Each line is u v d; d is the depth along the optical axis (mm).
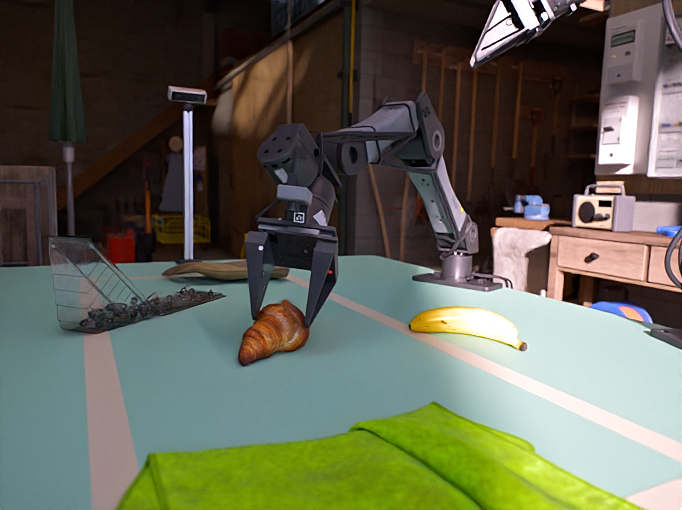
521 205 3273
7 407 484
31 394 515
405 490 337
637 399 542
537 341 746
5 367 587
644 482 385
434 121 952
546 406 518
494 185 5337
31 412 475
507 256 2947
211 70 9835
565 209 5802
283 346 660
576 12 4529
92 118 9113
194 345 686
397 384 567
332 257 649
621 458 419
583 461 413
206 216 9055
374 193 4595
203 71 9776
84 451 408
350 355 661
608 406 522
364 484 350
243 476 367
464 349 699
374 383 568
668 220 2219
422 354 673
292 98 5871
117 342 690
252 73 6966
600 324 855
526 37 796
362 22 4515
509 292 1111
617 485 380
